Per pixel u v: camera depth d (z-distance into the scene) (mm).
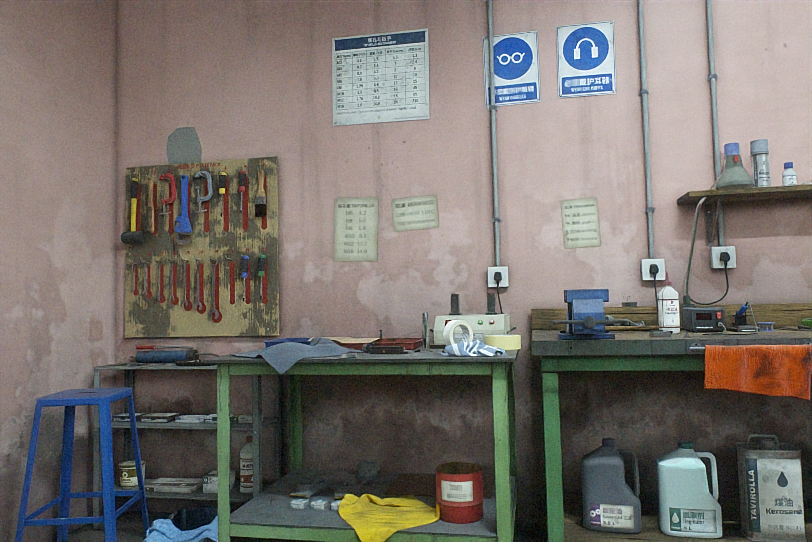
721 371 1728
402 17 2805
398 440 2707
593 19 2632
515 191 2661
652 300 2525
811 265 2413
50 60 2663
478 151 2702
